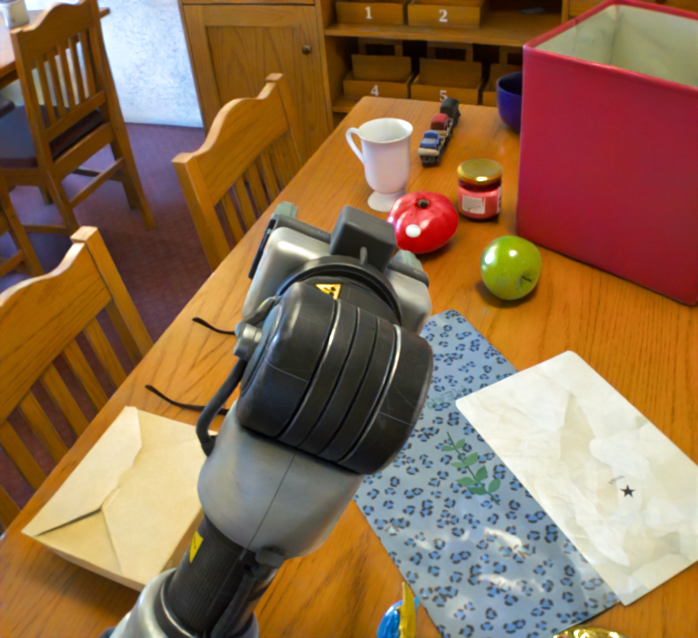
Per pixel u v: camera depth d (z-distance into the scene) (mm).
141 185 2658
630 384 807
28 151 2114
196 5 2288
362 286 367
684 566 627
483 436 766
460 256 1019
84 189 2244
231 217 1232
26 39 1836
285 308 304
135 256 2440
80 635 628
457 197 1140
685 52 972
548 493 703
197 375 879
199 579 361
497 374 836
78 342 2118
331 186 1198
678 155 797
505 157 1228
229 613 357
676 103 764
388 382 302
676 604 602
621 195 879
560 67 839
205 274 2323
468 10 2069
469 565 653
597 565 638
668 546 644
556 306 920
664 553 639
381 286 372
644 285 928
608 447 740
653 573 625
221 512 329
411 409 302
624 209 887
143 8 2896
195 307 981
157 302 2233
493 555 659
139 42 3016
